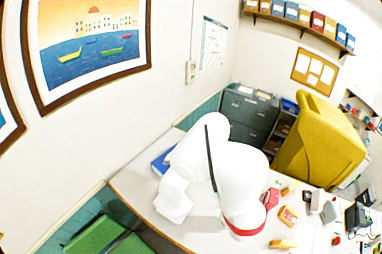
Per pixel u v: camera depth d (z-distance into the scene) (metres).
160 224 0.441
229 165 0.157
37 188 0.206
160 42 0.575
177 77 0.832
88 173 0.463
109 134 0.531
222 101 1.921
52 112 0.259
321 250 0.196
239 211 0.193
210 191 0.590
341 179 0.464
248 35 1.545
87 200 0.454
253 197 0.167
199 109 1.349
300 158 0.740
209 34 0.933
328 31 0.649
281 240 0.301
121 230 0.560
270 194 0.476
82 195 0.439
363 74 0.567
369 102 0.616
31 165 0.191
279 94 1.762
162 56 0.635
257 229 0.169
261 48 1.554
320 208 0.357
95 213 0.523
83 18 0.212
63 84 0.265
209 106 1.591
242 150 0.168
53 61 0.199
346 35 0.478
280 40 1.316
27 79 0.131
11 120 0.103
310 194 0.494
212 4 0.764
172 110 0.936
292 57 1.344
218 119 0.258
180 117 1.054
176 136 0.903
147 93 0.660
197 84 1.118
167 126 0.956
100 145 0.499
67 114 0.318
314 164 0.647
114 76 0.432
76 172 0.399
